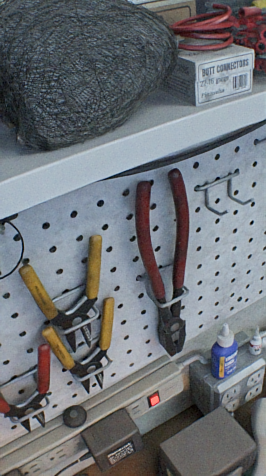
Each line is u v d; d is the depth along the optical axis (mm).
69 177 182
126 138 187
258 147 438
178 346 507
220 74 200
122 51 169
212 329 612
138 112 208
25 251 357
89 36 160
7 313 379
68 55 159
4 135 206
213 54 200
